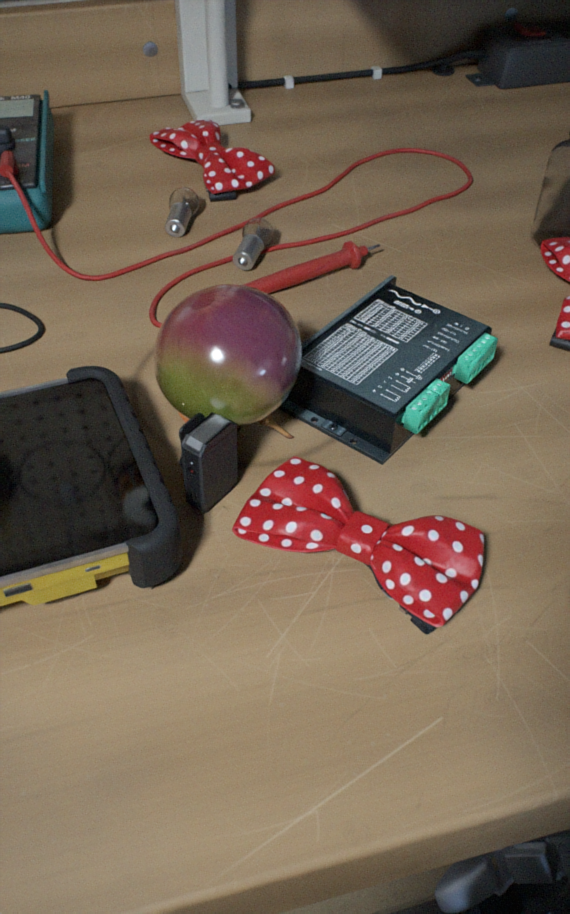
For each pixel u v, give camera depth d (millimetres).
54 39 767
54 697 377
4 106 718
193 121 747
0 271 614
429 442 491
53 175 716
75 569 390
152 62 803
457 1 839
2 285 601
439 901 487
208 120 750
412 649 394
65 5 760
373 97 829
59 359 543
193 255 629
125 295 593
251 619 406
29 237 647
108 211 674
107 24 770
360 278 609
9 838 334
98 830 336
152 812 341
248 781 350
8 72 776
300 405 506
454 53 856
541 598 415
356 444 485
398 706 374
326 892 350
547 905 515
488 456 483
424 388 477
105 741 362
